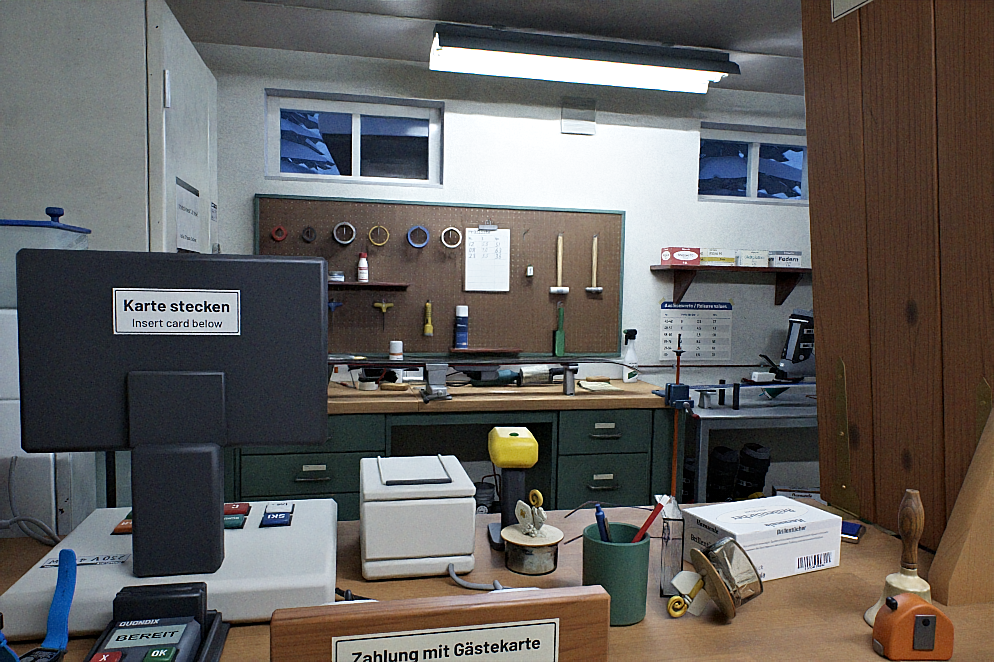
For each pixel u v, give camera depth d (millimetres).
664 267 3395
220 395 783
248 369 799
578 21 2715
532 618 633
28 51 1661
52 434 761
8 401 1050
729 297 3672
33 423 756
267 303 798
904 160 1025
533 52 2684
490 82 3322
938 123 962
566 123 3394
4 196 1673
